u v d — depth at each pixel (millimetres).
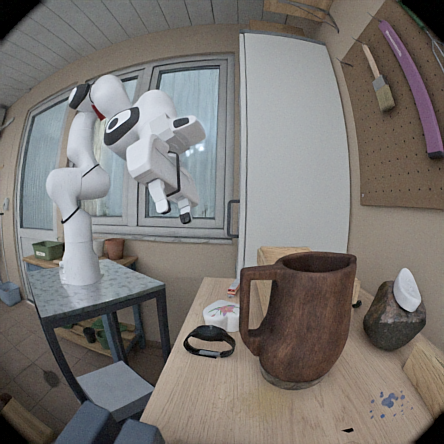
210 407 195
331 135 671
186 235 1448
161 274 1451
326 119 665
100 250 1330
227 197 1406
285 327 220
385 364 210
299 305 211
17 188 1562
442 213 239
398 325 219
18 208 1583
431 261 271
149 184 323
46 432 193
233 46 1241
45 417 392
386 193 450
